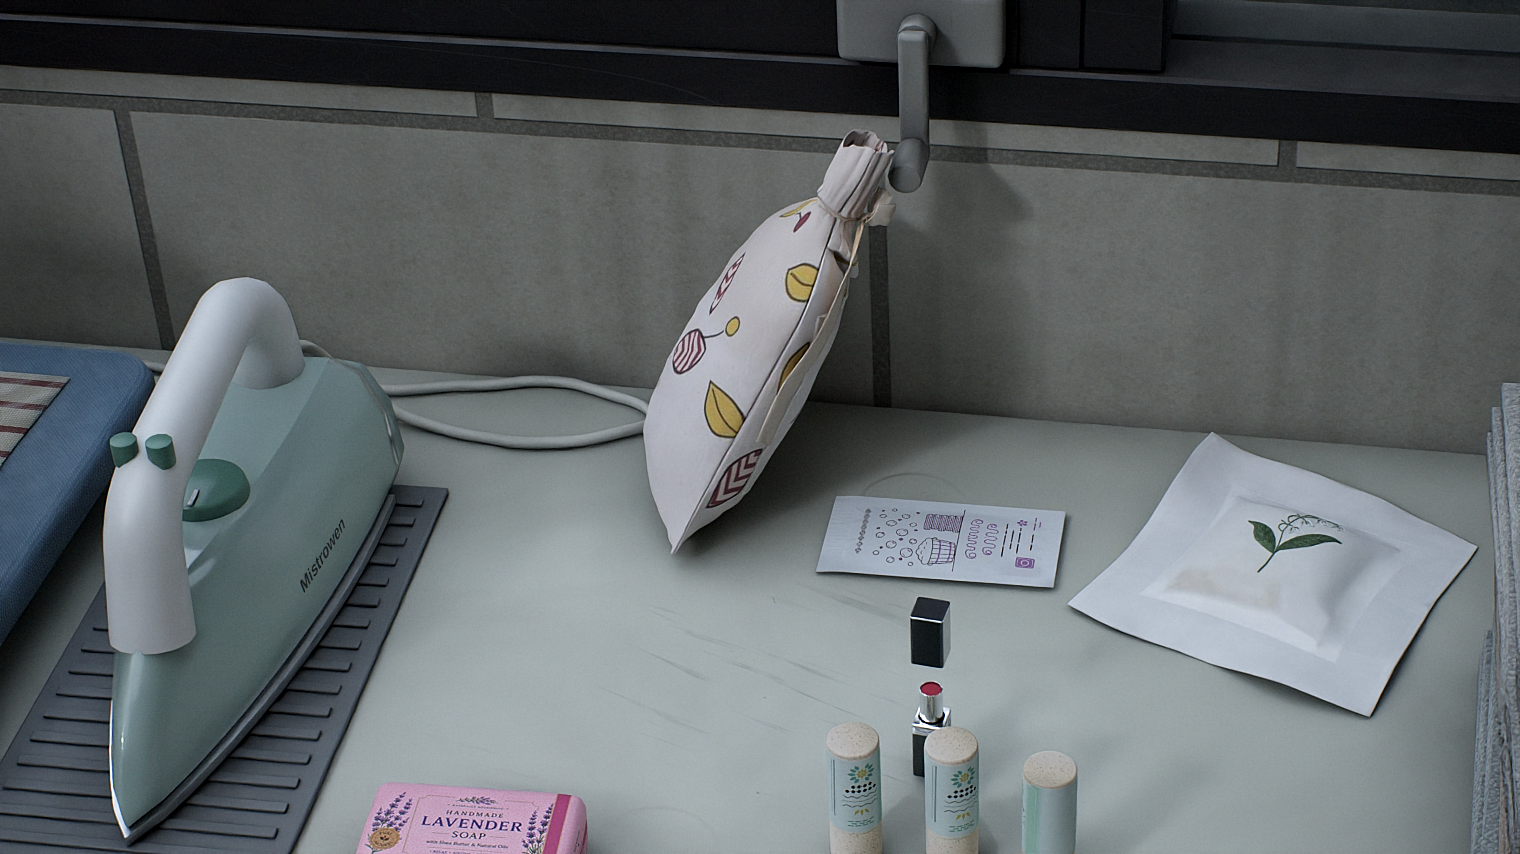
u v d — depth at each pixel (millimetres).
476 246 1455
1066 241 1379
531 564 1356
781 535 1366
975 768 1138
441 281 1472
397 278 1477
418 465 1429
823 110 1360
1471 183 1315
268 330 1322
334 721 1261
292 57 1406
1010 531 1352
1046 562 1333
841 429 1437
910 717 1251
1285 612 1280
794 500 1389
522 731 1256
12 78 1454
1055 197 1366
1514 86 1291
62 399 1409
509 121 1406
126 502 1185
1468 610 1294
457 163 1427
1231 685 1258
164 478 1192
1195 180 1345
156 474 1190
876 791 1152
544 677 1286
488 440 1437
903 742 1238
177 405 1221
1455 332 1364
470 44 1380
